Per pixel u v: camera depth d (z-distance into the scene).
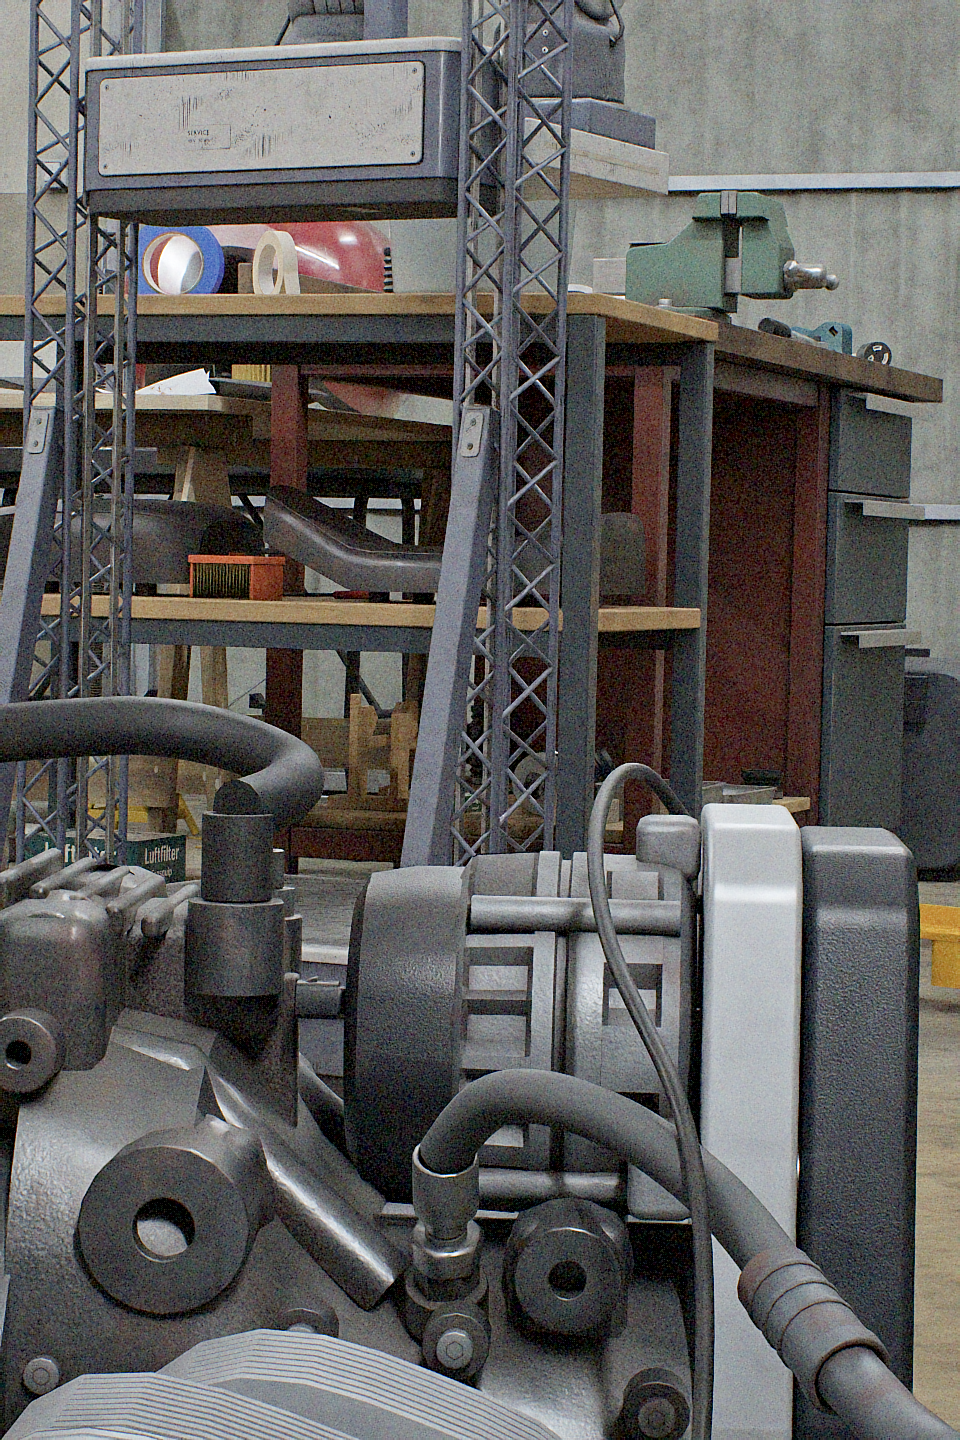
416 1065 1.169
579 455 3.890
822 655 5.350
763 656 5.372
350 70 3.366
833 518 5.339
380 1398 1.034
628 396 5.394
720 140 7.422
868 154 7.312
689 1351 1.146
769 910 1.144
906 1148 1.139
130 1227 1.103
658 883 1.196
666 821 1.208
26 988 1.143
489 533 3.397
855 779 5.511
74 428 4.600
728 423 5.377
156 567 4.179
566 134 3.389
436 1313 1.112
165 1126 1.134
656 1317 1.156
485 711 3.418
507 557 3.435
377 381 4.963
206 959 1.184
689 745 4.323
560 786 3.913
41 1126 1.128
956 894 5.872
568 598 3.901
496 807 3.324
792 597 5.310
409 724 4.849
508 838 3.349
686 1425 1.100
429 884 1.202
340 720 5.987
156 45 7.829
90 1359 1.107
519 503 5.501
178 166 3.467
